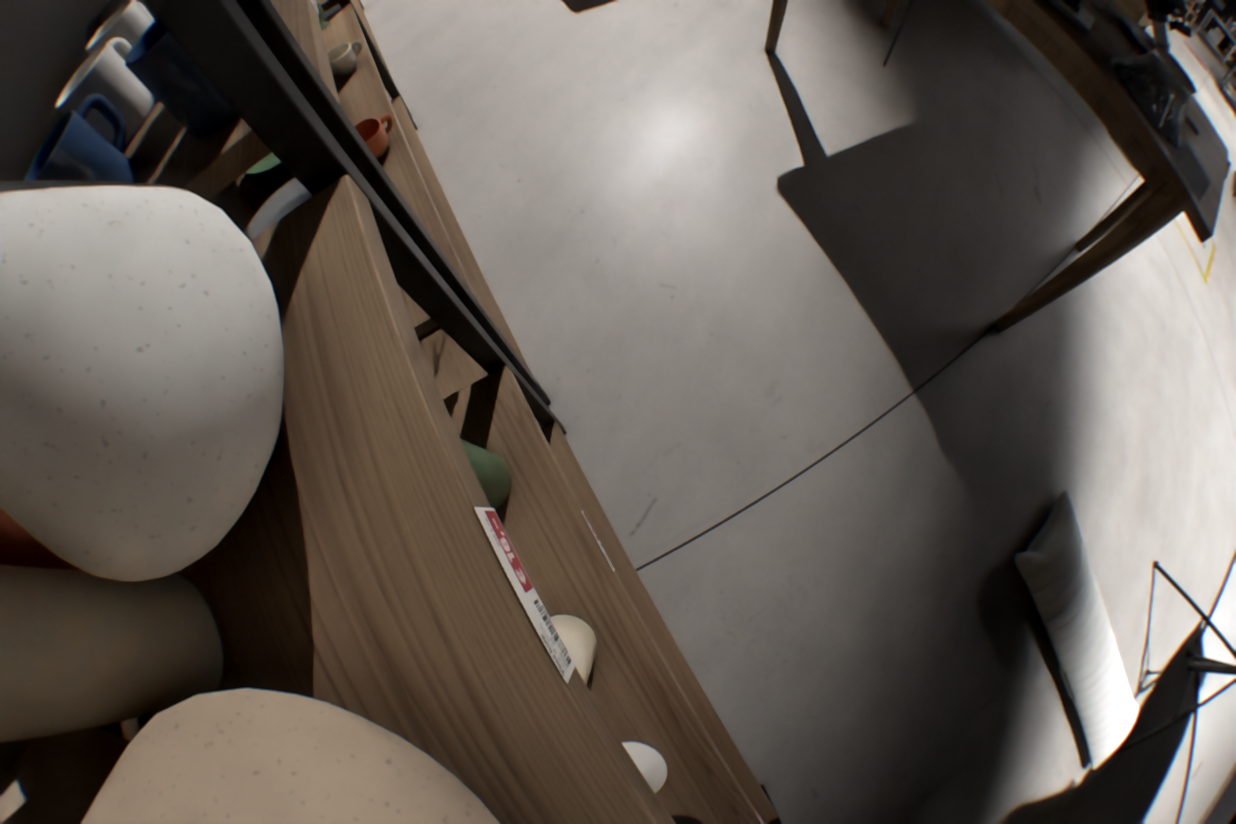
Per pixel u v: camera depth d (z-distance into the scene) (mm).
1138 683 625
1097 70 382
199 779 60
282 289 214
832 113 1258
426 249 442
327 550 178
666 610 953
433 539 176
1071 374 971
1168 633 639
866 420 1017
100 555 90
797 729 841
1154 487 817
